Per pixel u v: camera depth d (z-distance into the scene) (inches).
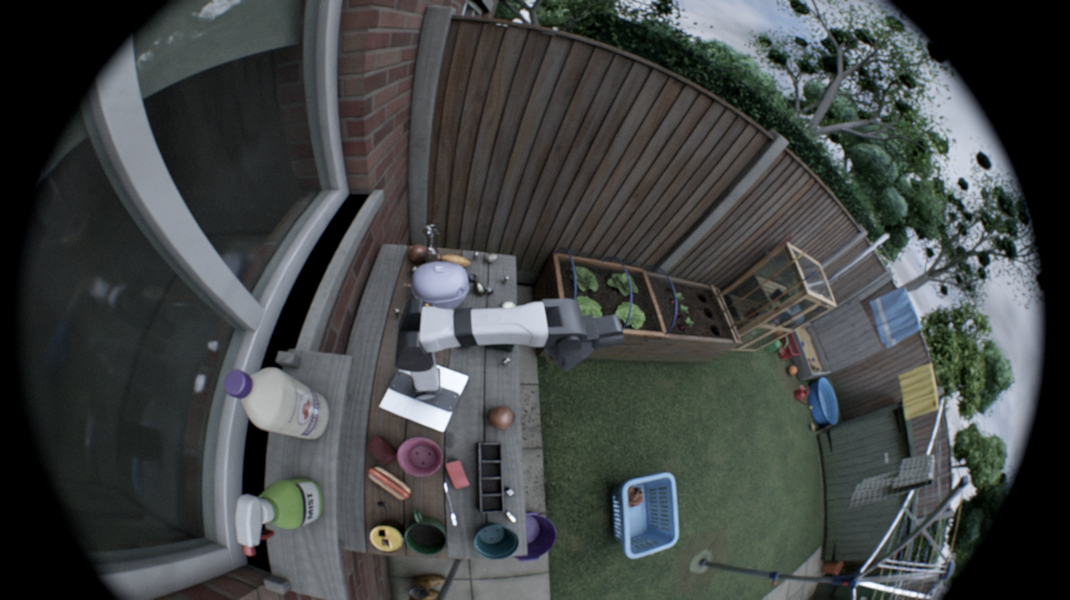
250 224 41.92
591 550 49.97
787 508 63.99
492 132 42.04
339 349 30.08
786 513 62.69
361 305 34.56
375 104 22.18
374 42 13.88
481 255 44.34
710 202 56.11
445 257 39.73
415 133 39.14
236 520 5.67
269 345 18.95
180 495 15.72
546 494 55.94
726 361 93.19
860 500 18.18
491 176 51.38
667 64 34.51
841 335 99.75
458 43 24.71
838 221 52.44
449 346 16.69
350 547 19.03
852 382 90.64
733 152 41.76
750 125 34.46
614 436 67.79
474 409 31.62
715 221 59.98
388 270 38.52
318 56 11.54
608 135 42.59
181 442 20.70
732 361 94.21
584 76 31.30
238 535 5.29
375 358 31.54
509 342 17.21
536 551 44.35
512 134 42.70
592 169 50.34
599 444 65.75
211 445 11.27
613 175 51.27
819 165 48.60
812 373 95.05
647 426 71.41
